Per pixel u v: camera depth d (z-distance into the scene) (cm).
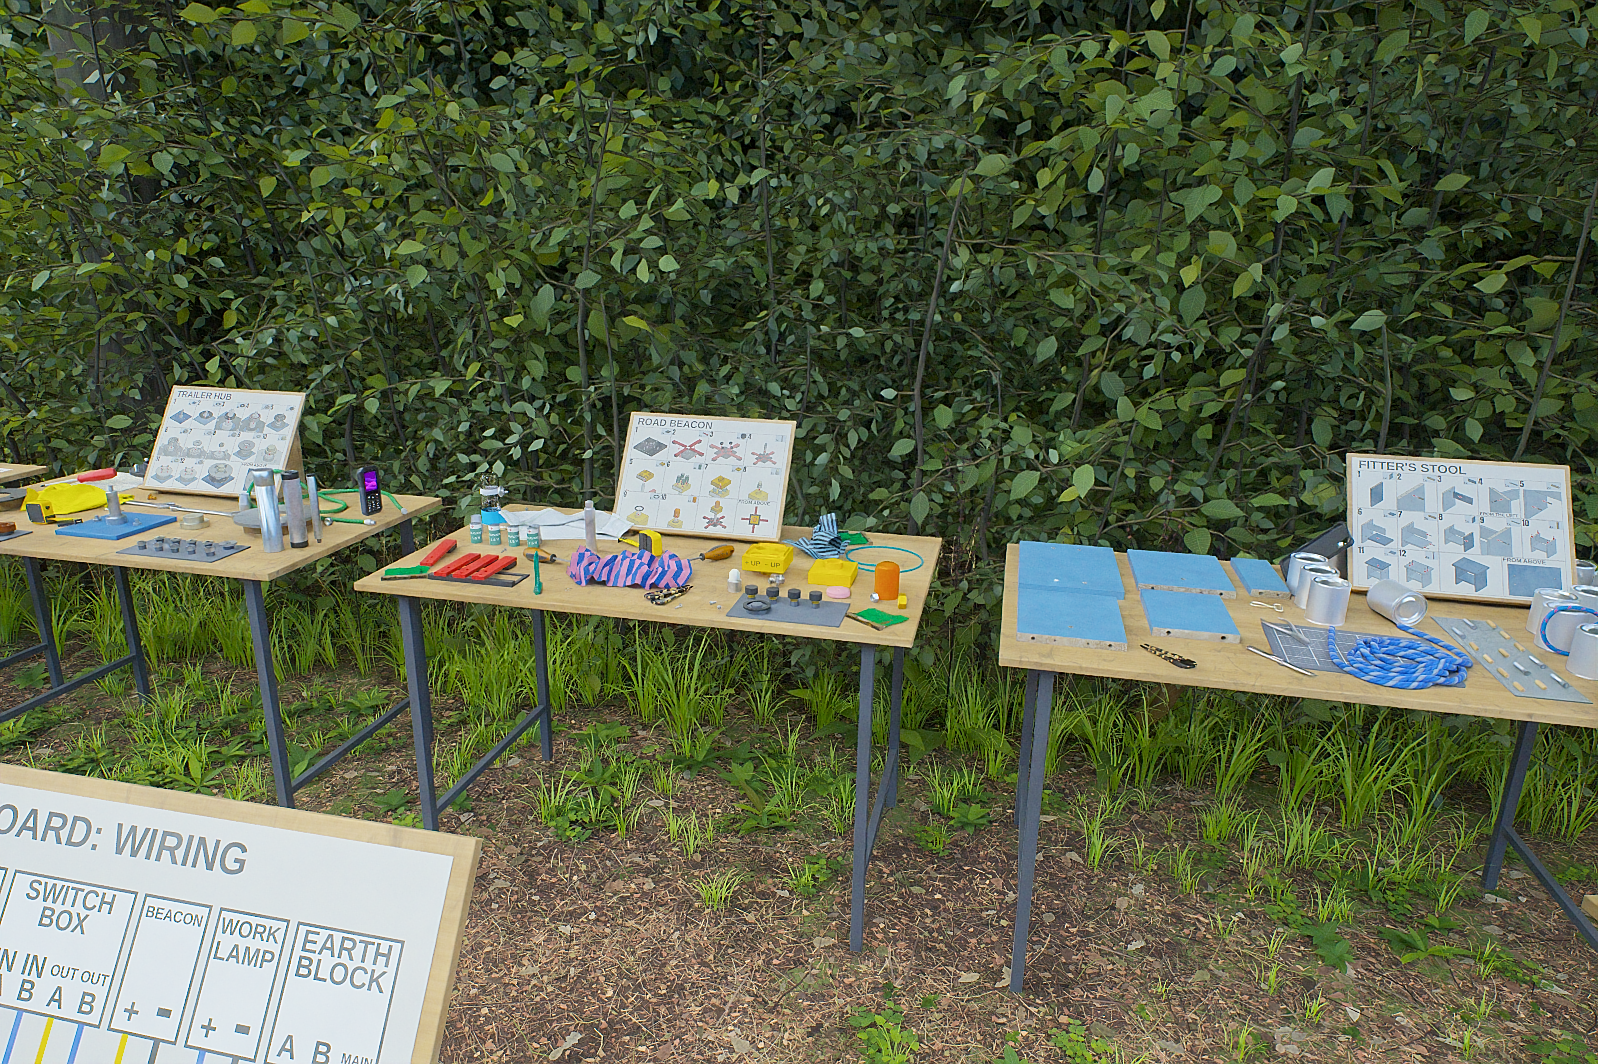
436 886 48.5
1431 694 166.1
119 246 363.3
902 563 228.3
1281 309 244.8
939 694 311.3
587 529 229.1
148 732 296.3
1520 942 219.0
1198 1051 187.7
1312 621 196.9
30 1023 50.3
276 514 226.2
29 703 277.6
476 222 296.9
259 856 50.6
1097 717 286.1
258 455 271.2
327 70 699.9
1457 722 251.2
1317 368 271.3
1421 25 267.5
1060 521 310.1
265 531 225.8
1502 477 212.5
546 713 282.7
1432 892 233.9
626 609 197.2
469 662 327.4
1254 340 276.5
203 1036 48.5
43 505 244.1
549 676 315.2
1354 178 283.4
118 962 50.4
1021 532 292.3
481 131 279.0
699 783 276.5
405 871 49.0
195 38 394.7
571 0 553.0
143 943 50.4
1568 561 205.7
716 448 247.3
